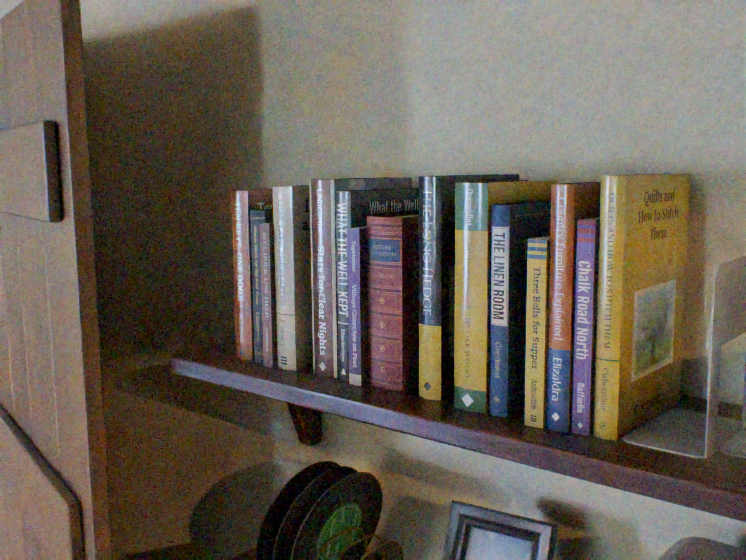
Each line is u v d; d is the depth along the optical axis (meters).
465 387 0.812
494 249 0.778
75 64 0.993
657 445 0.707
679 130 0.842
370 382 0.915
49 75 1.042
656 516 0.908
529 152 0.958
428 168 1.057
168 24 1.375
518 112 0.962
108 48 1.498
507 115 0.972
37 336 1.244
